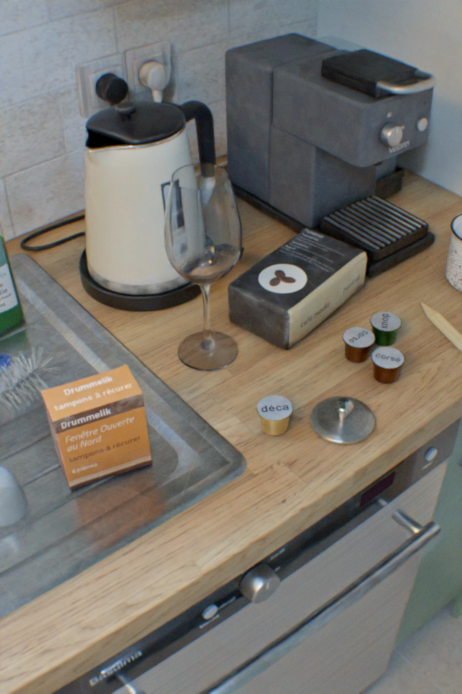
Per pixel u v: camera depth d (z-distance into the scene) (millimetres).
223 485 762
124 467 773
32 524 732
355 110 893
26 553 705
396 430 813
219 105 1227
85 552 698
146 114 898
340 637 1110
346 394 856
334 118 928
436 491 1035
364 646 1218
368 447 796
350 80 915
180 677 836
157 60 1089
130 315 969
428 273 1026
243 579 786
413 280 1015
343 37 1233
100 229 933
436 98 1138
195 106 962
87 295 1003
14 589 667
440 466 995
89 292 995
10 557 701
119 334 942
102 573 685
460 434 1016
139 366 891
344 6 1197
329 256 955
